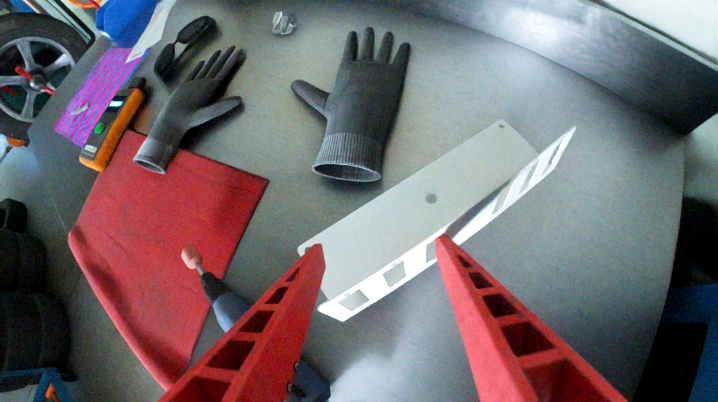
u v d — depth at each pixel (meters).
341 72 0.329
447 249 0.113
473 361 0.072
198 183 0.332
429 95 0.321
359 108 0.286
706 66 0.171
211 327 0.271
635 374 0.181
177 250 0.307
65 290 1.398
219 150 0.345
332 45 0.376
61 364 1.159
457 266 0.097
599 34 0.236
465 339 0.083
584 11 0.227
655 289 0.202
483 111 0.303
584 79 0.297
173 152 0.342
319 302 0.264
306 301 0.105
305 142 0.325
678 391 0.201
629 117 0.269
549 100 0.295
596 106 0.282
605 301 0.213
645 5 0.192
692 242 0.389
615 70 0.257
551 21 0.266
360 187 0.296
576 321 0.214
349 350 0.245
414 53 0.347
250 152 0.334
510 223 0.258
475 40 0.342
